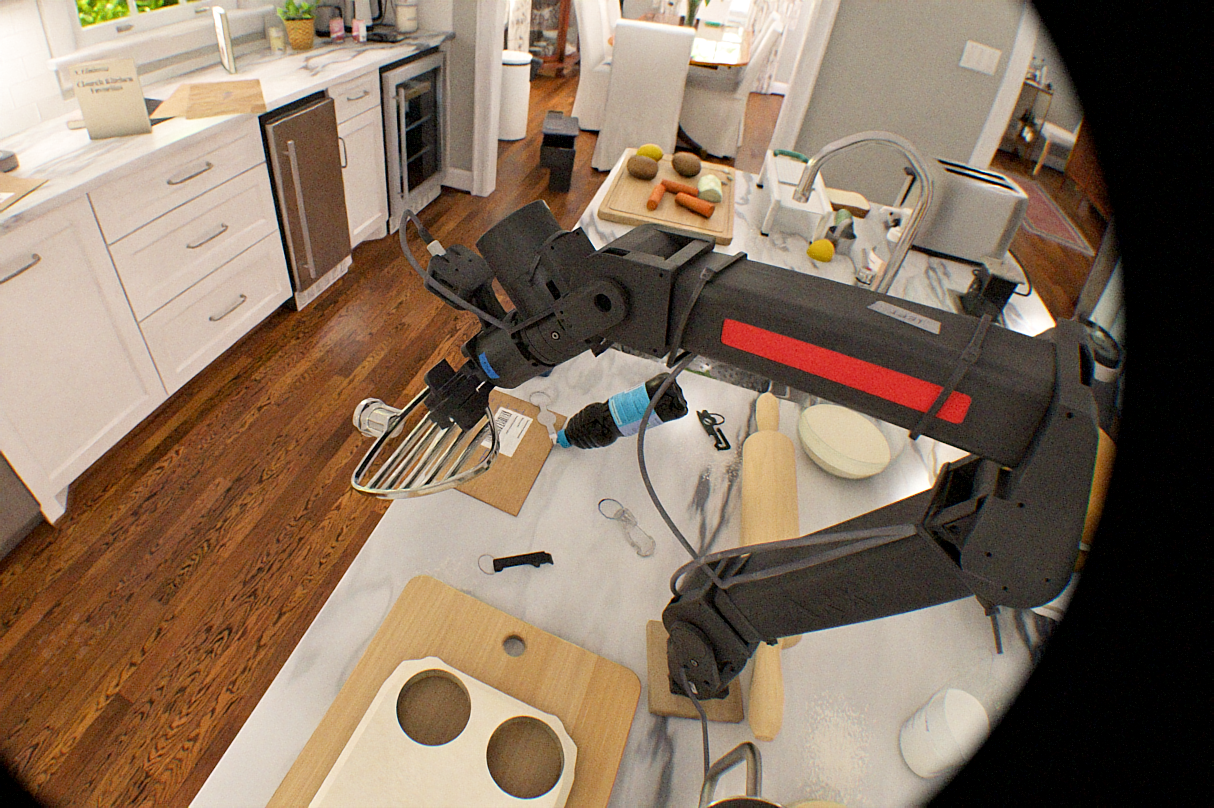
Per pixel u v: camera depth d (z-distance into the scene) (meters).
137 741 1.148
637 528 0.645
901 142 0.706
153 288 1.694
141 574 1.479
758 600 0.374
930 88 2.207
